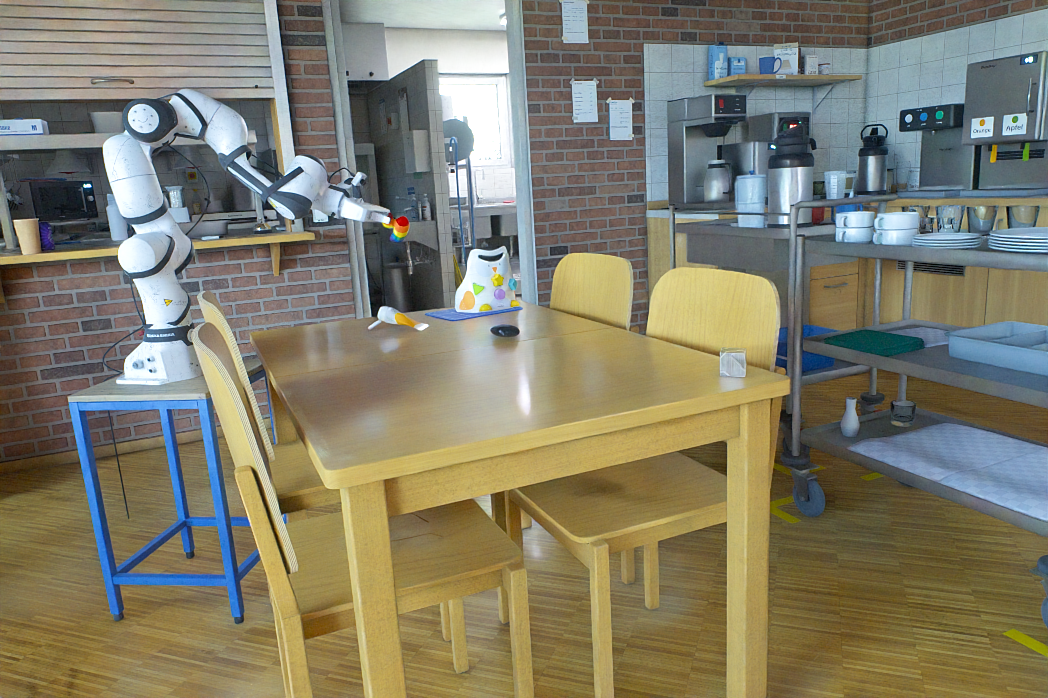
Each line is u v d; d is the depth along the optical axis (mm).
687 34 4243
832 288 4211
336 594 1226
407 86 5952
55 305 3216
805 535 2299
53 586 2253
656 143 4281
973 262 1773
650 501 1507
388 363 1587
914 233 2038
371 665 1095
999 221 3556
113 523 2676
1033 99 3429
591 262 2144
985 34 4102
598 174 4171
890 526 2324
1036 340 2074
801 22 4556
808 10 4562
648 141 4257
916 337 2208
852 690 1610
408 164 5832
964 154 3927
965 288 3760
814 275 4139
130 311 3338
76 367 3291
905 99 4600
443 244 5793
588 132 4101
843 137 4842
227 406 1080
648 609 1955
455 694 1670
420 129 5806
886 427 2433
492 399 1277
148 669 1824
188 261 2034
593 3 3982
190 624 2008
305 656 1154
